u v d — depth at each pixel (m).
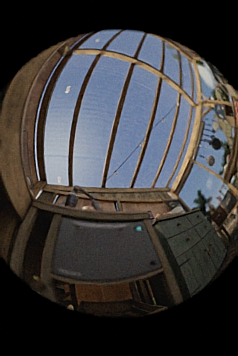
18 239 0.131
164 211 1.452
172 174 2.109
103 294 0.234
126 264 0.232
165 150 1.718
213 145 0.893
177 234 0.494
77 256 0.221
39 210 0.362
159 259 0.255
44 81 0.456
